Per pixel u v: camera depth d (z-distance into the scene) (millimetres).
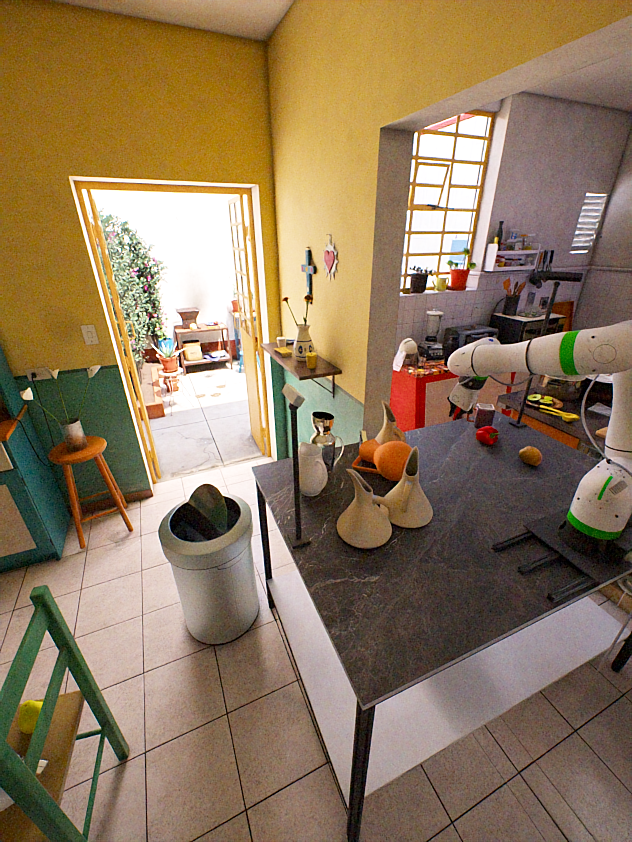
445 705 1344
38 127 1757
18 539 2077
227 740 1441
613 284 3560
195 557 1480
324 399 2181
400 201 1405
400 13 1086
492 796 1292
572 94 2734
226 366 5615
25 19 1605
